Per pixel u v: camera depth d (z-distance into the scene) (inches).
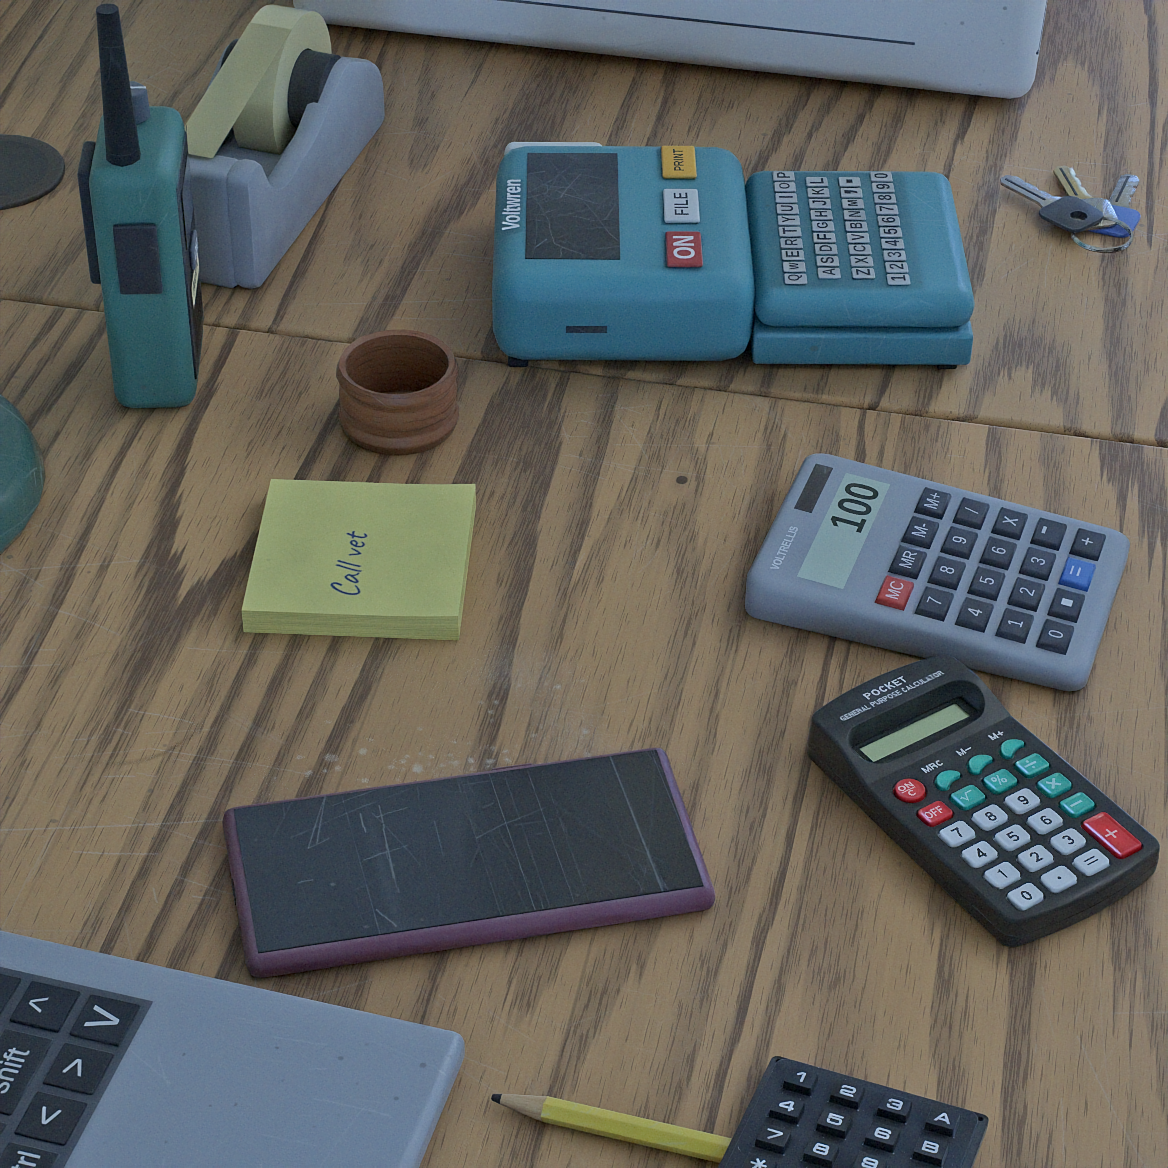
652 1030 32.66
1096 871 34.12
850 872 34.71
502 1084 32.00
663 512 40.37
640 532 40.00
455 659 37.79
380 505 39.79
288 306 44.45
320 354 43.41
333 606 38.03
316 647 37.96
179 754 36.27
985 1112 31.75
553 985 33.19
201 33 51.47
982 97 49.91
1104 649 38.09
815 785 35.93
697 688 37.38
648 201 43.60
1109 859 34.27
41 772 35.97
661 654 37.92
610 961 33.50
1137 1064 32.33
